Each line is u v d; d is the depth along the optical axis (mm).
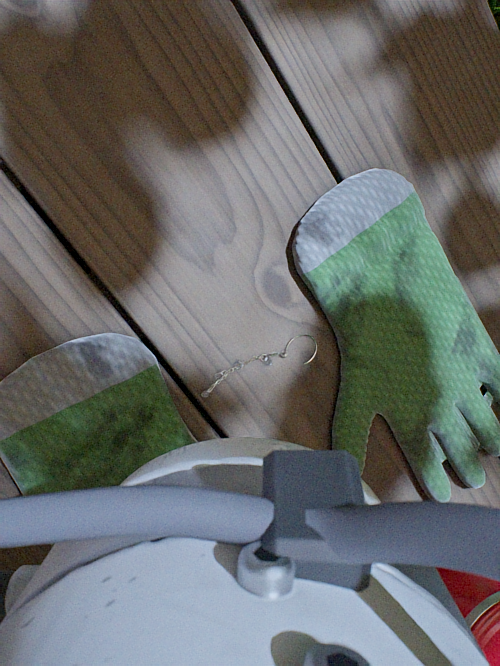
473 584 329
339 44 335
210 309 332
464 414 403
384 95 351
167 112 306
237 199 328
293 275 348
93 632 52
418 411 377
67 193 295
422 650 54
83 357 294
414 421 377
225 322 337
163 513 60
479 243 394
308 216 334
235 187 326
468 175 382
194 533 60
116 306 331
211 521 60
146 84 301
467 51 367
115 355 299
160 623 51
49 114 286
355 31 338
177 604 53
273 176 333
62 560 74
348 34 336
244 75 318
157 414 320
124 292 313
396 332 362
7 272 291
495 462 432
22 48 278
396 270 356
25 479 299
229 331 339
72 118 290
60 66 285
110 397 306
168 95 305
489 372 397
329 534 57
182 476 84
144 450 316
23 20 276
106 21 289
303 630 50
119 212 306
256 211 333
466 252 392
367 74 345
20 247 291
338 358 368
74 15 284
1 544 64
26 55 279
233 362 343
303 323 355
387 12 343
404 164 364
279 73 328
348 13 334
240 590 55
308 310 355
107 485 310
